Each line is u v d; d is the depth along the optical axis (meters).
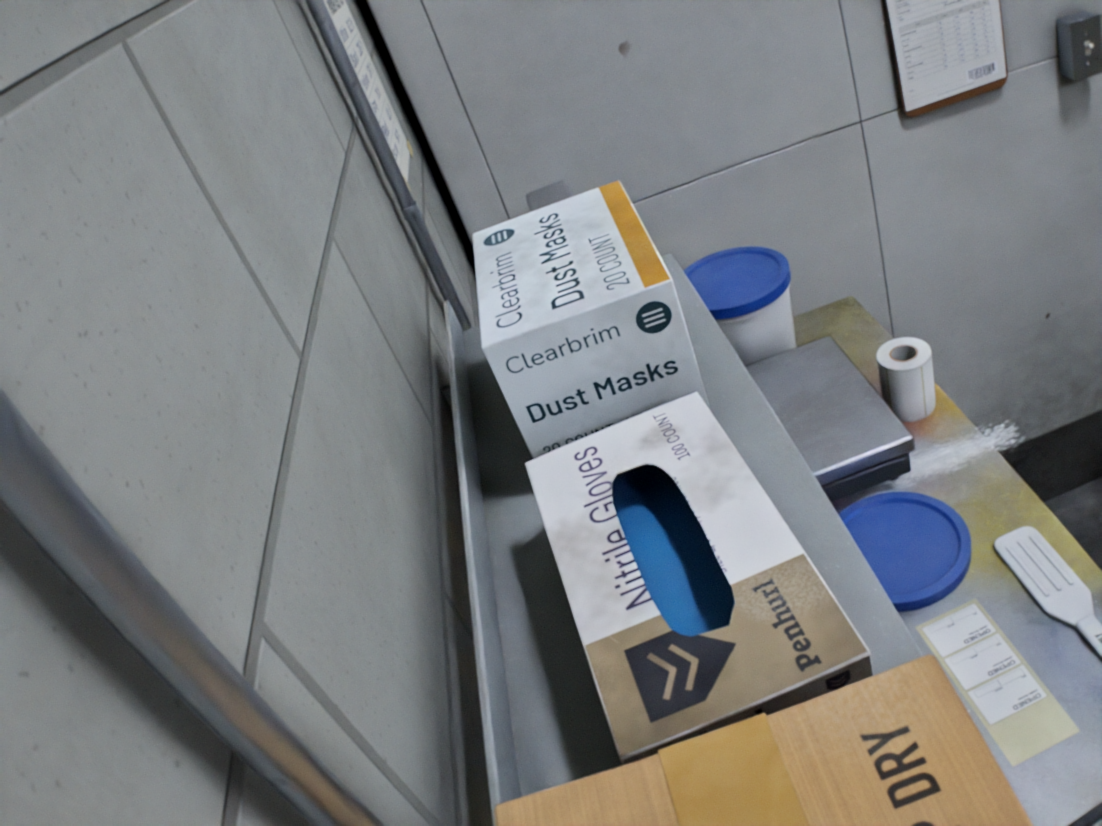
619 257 0.617
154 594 0.222
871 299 1.741
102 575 0.208
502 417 0.754
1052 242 1.723
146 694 0.240
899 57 1.445
